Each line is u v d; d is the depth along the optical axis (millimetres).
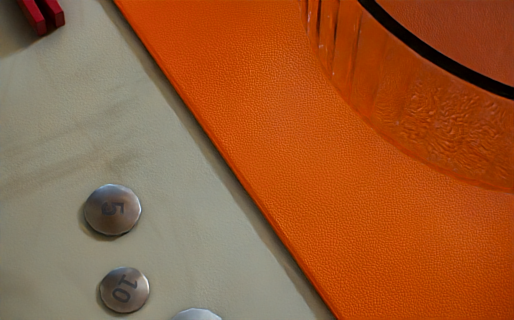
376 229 423
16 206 421
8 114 439
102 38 459
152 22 461
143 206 425
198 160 436
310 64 457
